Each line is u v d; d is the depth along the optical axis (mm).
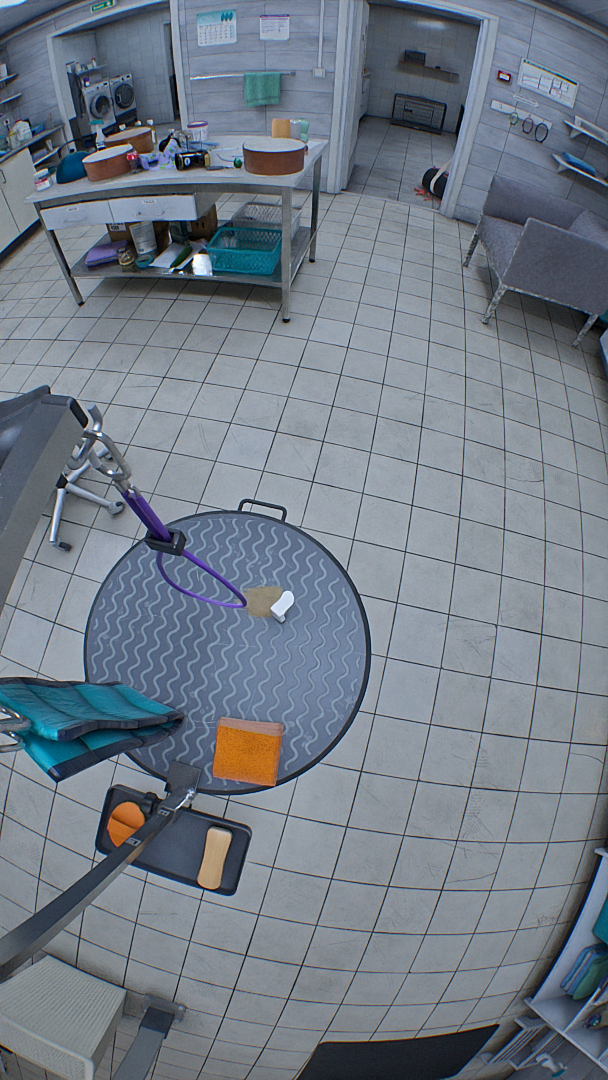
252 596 814
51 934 201
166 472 1619
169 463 1634
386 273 2145
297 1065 687
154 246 1859
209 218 1834
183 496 1581
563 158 1564
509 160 1865
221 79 1672
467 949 953
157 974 912
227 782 686
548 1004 658
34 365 1867
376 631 1404
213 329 1927
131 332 1932
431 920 1019
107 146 1289
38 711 209
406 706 1311
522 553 1513
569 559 1505
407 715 1300
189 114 2004
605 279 1478
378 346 1894
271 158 1126
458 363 1872
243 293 2041
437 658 1369
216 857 645
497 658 1366
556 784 1188
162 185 1287
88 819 1143
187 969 934
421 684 1337
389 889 1076
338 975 937
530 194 1562
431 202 2625
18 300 2114
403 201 2593
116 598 808
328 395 1768
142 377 1809
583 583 1468
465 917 1014
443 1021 786
